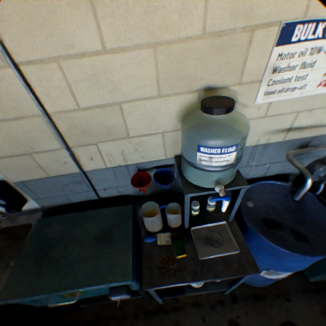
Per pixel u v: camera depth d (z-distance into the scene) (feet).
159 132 3.034
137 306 4.895
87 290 2.845
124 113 2.696
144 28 1.972
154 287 2.856
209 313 4.610
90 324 4.737
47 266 3.129
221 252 3.131
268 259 3.485
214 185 2.581
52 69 2.167
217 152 2.099
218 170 2.327
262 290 4.847
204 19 1.980
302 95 2.775
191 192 2.666
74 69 2.192
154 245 3.382
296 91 2.713
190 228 3.560
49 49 2.021
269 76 2.495
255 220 3.494
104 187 3.956
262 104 2.844
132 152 3.291
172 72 2.338
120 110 2.658
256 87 2.622
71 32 1.933
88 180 3.641
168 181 3.500
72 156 3.113
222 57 2.274
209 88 2.557
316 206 3.576
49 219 3.909
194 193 2.644
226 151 2.086
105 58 2.141
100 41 2.016
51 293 2.802
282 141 3.511
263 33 2.141
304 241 3.101
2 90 2.284
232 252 3.048
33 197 3.941
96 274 2.927
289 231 3.258
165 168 3.532
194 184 2.781
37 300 3.102
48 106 2.490
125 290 2.954
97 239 3.404
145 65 2.244
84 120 2.707
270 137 3.393
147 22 1.938
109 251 3.196
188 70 2.341
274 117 3.059
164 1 1.834
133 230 3.697
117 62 2.186
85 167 3.437
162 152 3.376
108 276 2.882
